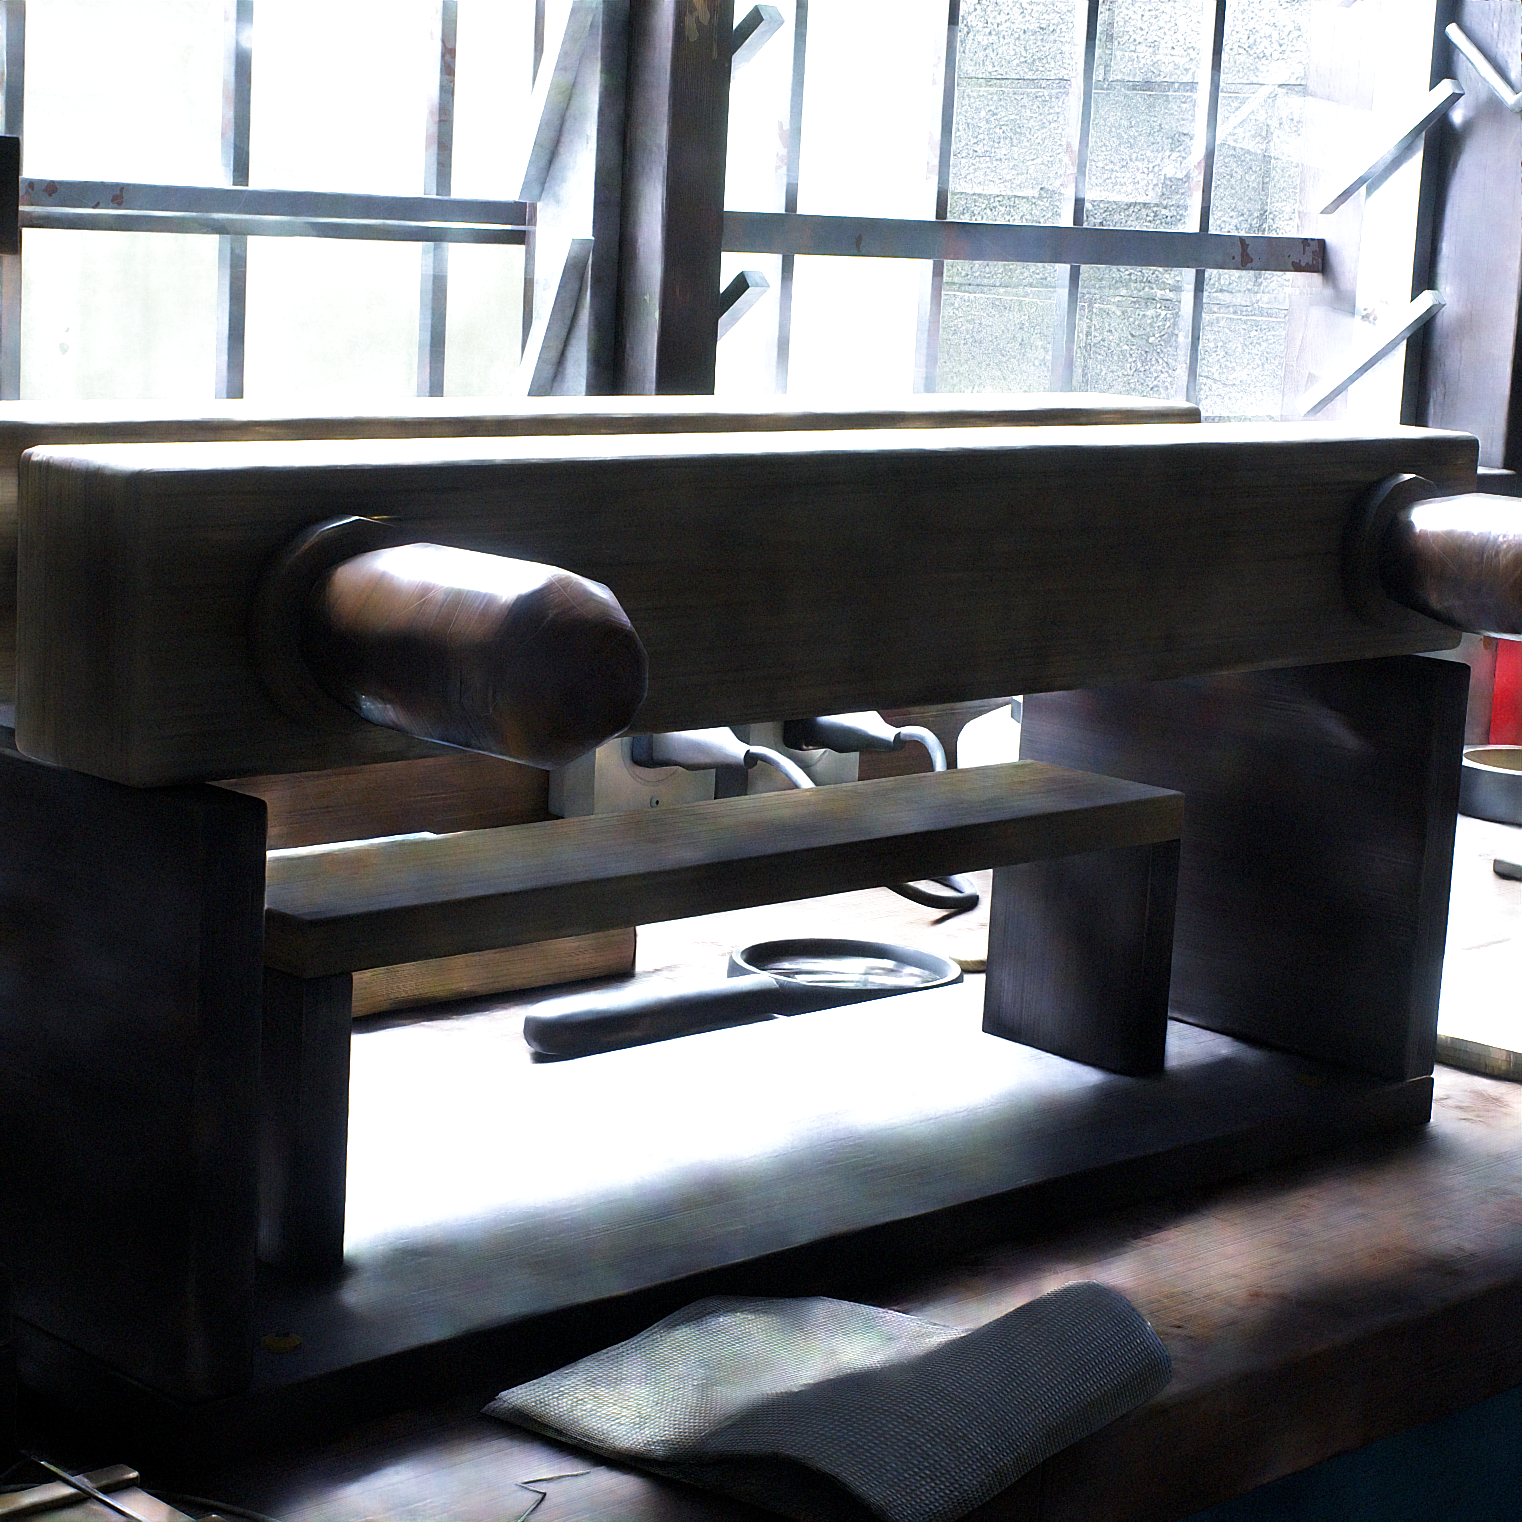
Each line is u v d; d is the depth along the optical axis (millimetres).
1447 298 1997
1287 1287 880
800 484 814
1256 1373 819
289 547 700
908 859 934
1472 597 953
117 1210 726
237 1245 715
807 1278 849
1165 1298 866
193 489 686
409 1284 800
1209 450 928
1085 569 898
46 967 738
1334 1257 908
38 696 712
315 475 709
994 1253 895
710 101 1523
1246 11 3119
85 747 701
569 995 1151
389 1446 737
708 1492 721
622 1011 1076
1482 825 1573
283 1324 768
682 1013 1096
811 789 991
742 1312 812
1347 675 1037
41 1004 741
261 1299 784
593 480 765
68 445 716
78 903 726
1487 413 1984
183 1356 712
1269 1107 1001
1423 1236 931
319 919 787
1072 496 889
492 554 747
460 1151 910
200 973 696
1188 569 930
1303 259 2046
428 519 732
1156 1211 940
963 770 1038
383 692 676
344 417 850
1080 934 1037
